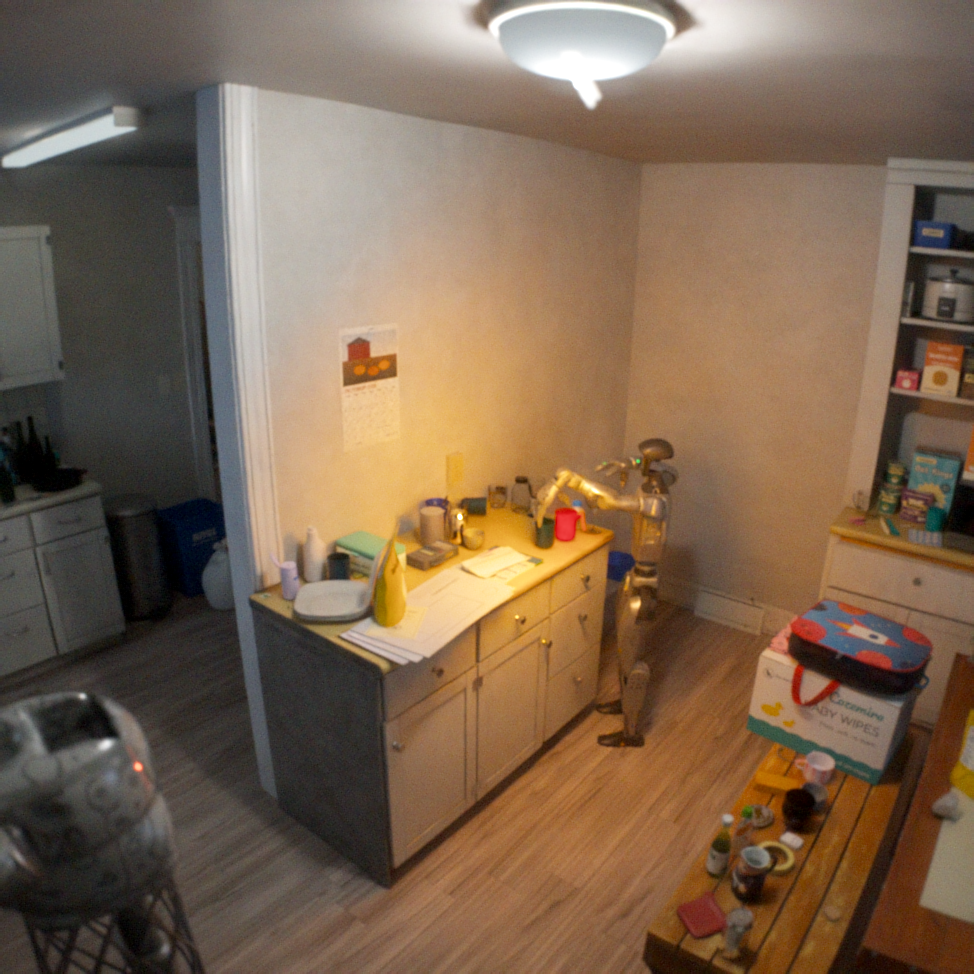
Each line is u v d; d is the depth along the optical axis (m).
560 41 1.218
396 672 2.068
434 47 1.523
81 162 3.368
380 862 2.288
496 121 2.563
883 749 2.076
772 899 1.720
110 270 3.765
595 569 2.932
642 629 2.886
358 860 2.384
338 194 2.296
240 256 2.049
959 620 2.789
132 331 3.953
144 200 3.819
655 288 3.925
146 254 3.910
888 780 2.134
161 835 1.045
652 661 3.716
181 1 1.140
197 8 1.191
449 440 3.016
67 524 3.289
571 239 3.404
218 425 2.262
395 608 2.148
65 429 3.760
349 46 1.519
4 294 3.059
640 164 3.770
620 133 2.777
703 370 3.875
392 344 2.638
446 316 2.837
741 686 3.494
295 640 2.247
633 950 2.085
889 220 2.838
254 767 2.863
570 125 2.626
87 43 1.355
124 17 1.201
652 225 3.841
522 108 2.279
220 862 2.368
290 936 2.098
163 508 4.250
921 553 2.816
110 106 2.052
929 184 2.699
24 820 0.877
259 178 2.054
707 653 3.790
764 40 1.314
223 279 2.062
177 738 3.003
